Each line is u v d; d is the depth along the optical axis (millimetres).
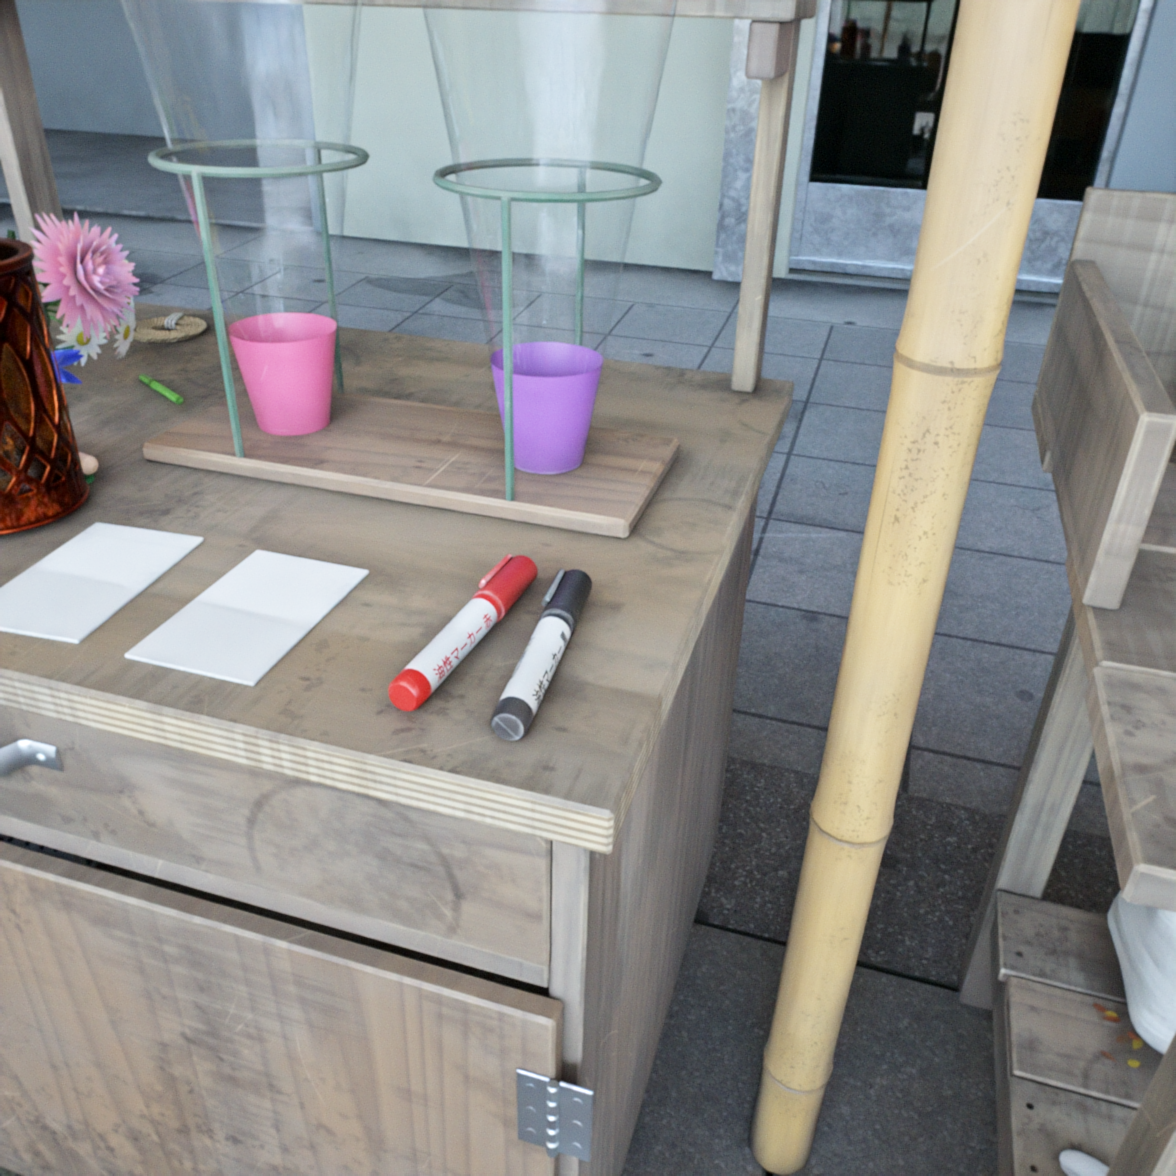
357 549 629
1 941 672
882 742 684
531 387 657
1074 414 670
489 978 779
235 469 712
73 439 653
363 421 775
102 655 524
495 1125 600
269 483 708
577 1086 557
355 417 782
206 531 644
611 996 643
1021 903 1013
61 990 679
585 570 613
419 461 712
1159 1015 836
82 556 608
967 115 497
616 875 584
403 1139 639
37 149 1024
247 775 541
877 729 679
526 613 569
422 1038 581
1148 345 807
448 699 499
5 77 975
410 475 692
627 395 880
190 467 726
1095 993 924
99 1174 799
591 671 522
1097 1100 833
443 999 557
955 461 581
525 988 773
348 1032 600
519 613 569
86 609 558
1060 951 963
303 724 479
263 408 737
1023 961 952
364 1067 613
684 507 691
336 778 473
